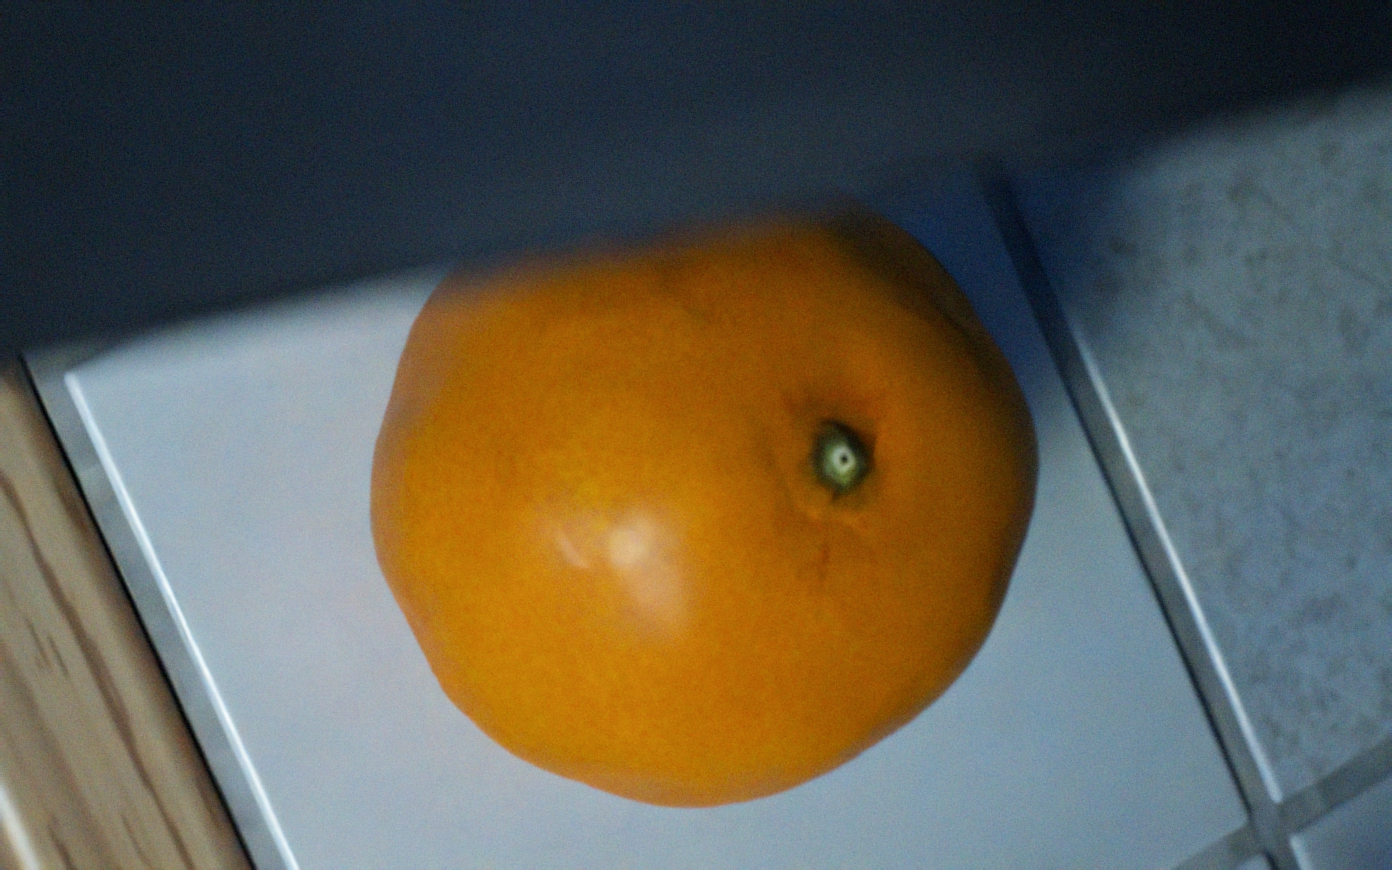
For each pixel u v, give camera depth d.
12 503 0.376
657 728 0.354
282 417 0.387
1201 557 0.420
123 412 0.381
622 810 0.396
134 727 0.379
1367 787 0.426
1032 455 0.364
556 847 0.393
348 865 0.386
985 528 0.357
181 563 0.382
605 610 0.349
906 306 0.357
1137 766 0.416
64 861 0.376
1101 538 0.416
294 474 0.387
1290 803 0.423
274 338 0.387
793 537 0.348
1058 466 0.415
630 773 0.361
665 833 0.398
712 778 0.360
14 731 0.375
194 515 0.383
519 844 0.392
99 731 0.378
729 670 0.350
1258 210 0.425
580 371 0.350
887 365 0.353
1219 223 0.424
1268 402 0.424
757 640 0.349
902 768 0.407
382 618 0.389
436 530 0.357
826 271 0.354
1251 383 0.424
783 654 0.350
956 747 0.409
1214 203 0.423
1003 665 0.411
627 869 0.396
